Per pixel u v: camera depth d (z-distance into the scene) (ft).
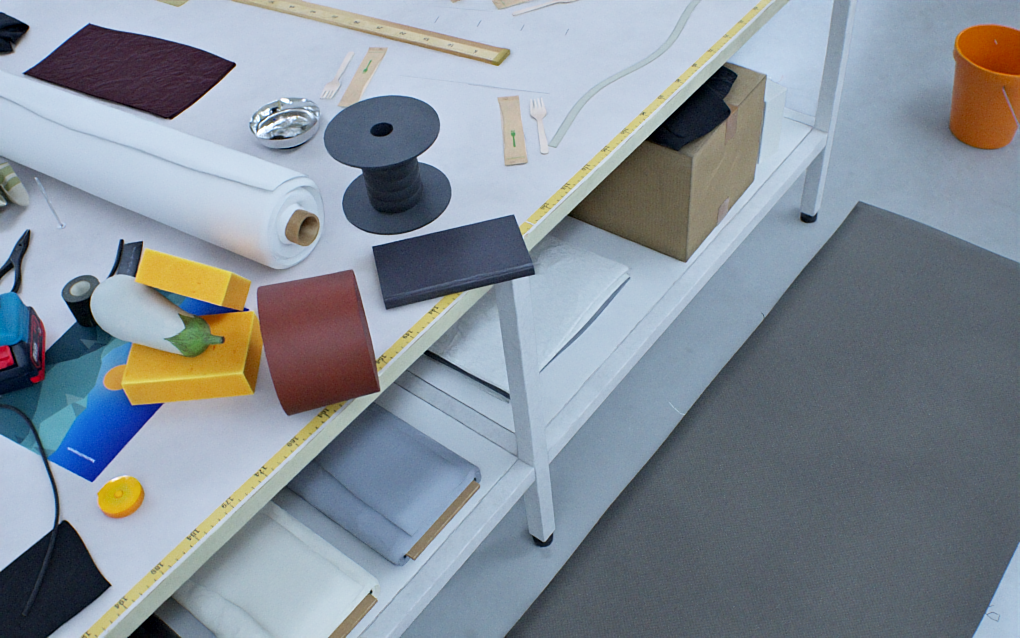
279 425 3.787
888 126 9.265
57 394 4.011
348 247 4.441
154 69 5.602
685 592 6.289
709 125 6.335
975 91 8.494
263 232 4.093
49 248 4.651
